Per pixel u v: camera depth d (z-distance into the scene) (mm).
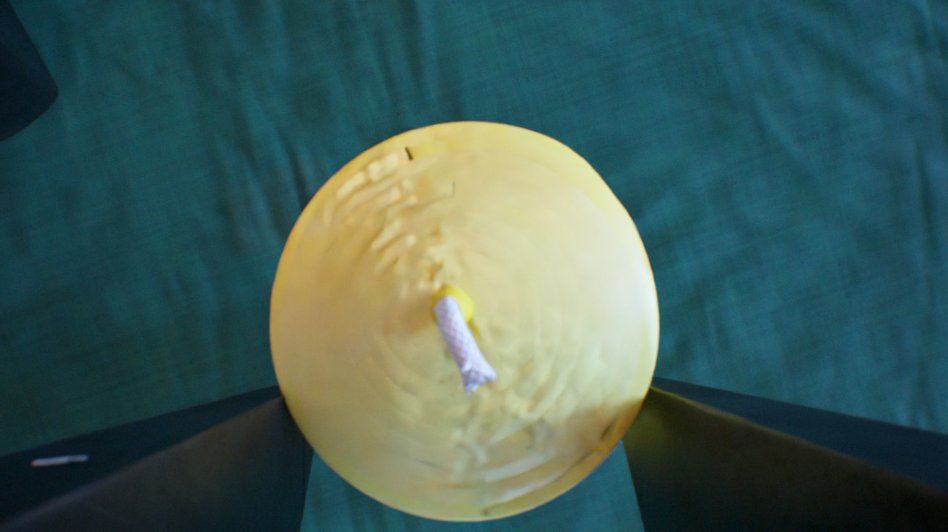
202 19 262
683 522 93
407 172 105
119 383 271
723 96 272
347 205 106
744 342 280
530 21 267
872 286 280
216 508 75
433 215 100
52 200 265
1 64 219
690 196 275
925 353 283
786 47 272
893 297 281
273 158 267
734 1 270
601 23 268
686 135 273
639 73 270
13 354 269
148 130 265
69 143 264
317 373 101
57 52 261
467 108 269
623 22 269
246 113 266
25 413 271
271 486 96
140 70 263
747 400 90
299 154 267
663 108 272
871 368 283
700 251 277
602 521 283
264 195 268
